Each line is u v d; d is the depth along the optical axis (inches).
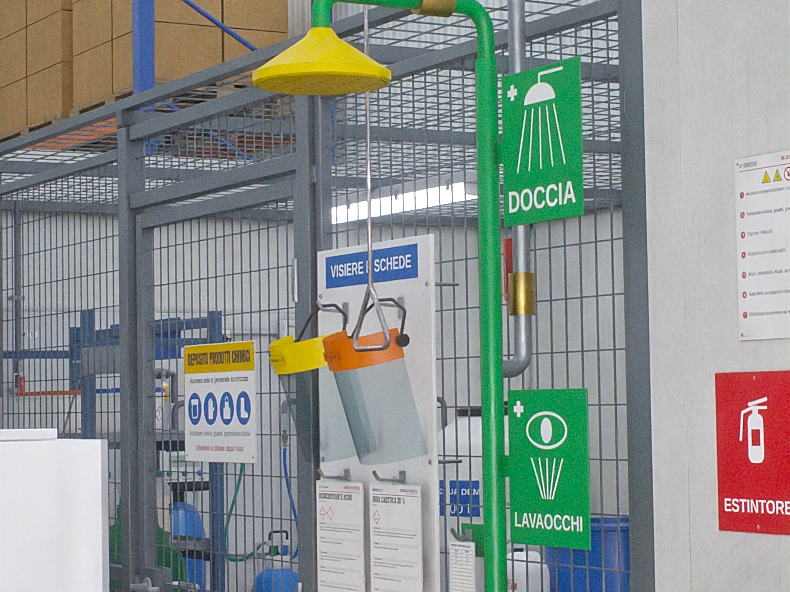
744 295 129.98
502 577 147.14
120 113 222.59
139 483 218.13
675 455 136.11
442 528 335.11
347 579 170.76
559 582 311.39
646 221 139.90
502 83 147.94
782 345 126.91
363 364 160.01
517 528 145.45
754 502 128.89
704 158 133.85
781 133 127.25
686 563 134.94
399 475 164.87
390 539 164.57
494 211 148.58
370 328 169.60
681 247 135.85
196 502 324.41
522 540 144.88
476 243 358.76
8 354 285.01
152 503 217.46
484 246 148.46
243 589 332.40
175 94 212.17
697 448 134.09
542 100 143.40
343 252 173.87
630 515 142.01
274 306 338.14
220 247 333.79
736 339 130.78
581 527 138.61
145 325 218.21
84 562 113.53
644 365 139.86
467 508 331.61
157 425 248.86
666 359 137.10
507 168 147.21
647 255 139.76
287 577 323.66
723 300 131.96
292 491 336.69
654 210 138.47
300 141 185.15
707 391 133.27
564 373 353.72
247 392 196.04
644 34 139.71
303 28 441.81
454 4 147.68
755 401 128.93
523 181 145.37
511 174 146.74
